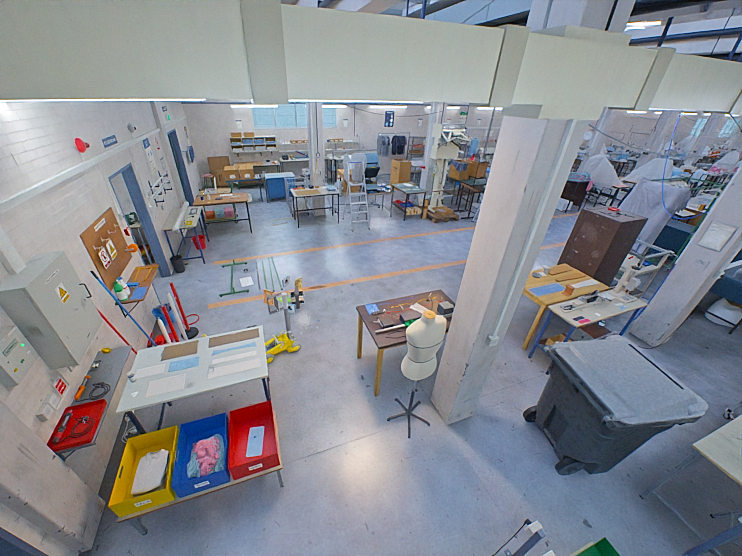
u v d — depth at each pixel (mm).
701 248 3529
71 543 2080
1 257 1944
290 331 3948
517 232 1946
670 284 3870
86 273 2908
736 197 3191
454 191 9297
